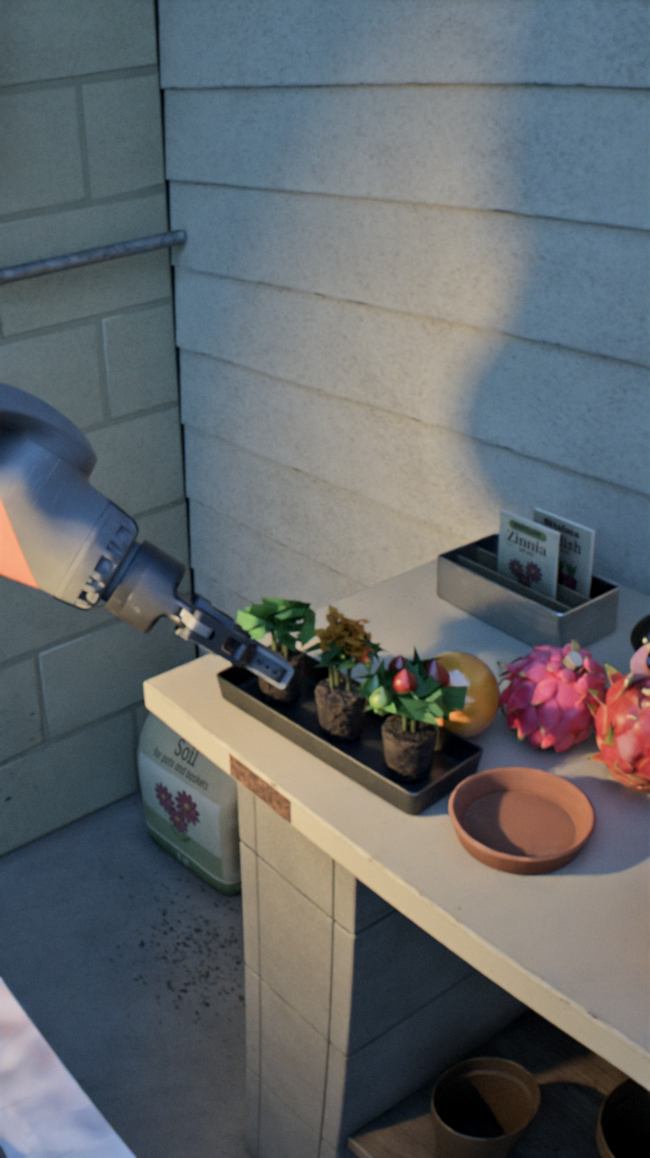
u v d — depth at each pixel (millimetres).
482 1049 1325
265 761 1054
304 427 1766
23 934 1920
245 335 1840
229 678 1160
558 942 793
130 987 1782
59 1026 1722
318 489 1778
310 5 1534
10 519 978
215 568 2096
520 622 1189
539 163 1272
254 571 1988
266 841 1222
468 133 1353
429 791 951
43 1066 728
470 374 1444
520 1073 1170
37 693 2060
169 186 1946
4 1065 732
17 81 1749
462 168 1372
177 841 2022
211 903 1940
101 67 1815
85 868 2058
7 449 992
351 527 1727
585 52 1178
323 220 1617
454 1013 1271
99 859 2077
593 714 951
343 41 1494
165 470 2084
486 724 1025
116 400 1989
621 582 1305
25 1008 1764
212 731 1108
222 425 1959
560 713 973
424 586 1331
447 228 1421
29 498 977
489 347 1408
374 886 920
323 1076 1228
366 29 1454
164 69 1858
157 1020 1711
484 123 1329
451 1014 1268
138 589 985
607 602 1165
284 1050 1297
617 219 1196
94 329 1932
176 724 1161
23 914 1965
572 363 1304
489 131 1325
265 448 1865
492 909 841
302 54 1568
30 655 2034
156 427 2049
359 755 1041
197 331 1957
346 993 1148
